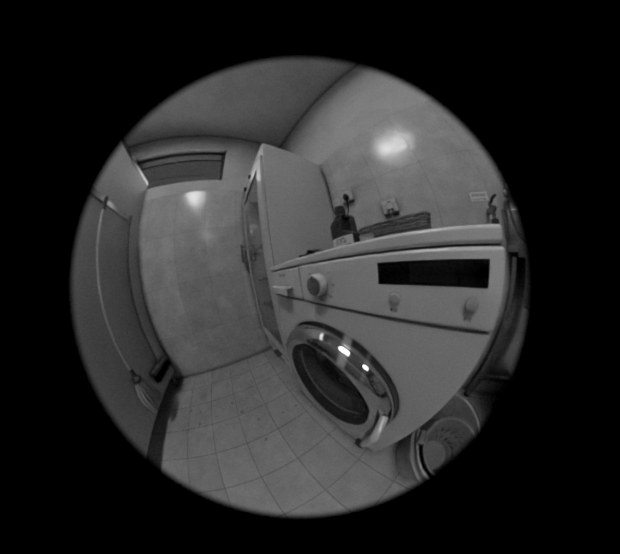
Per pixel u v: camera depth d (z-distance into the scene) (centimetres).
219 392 54.3
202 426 23.9
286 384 67.1
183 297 66.7
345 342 20.7
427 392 7.2
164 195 41.6
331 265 21.2
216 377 69.1
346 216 48.5
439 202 21.6
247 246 90.2
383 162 33.8
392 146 23.8
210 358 77.9
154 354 35.9
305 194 61.3
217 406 42.0
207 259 78.1
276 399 54.2
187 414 27.0
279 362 92.3
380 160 34.3
